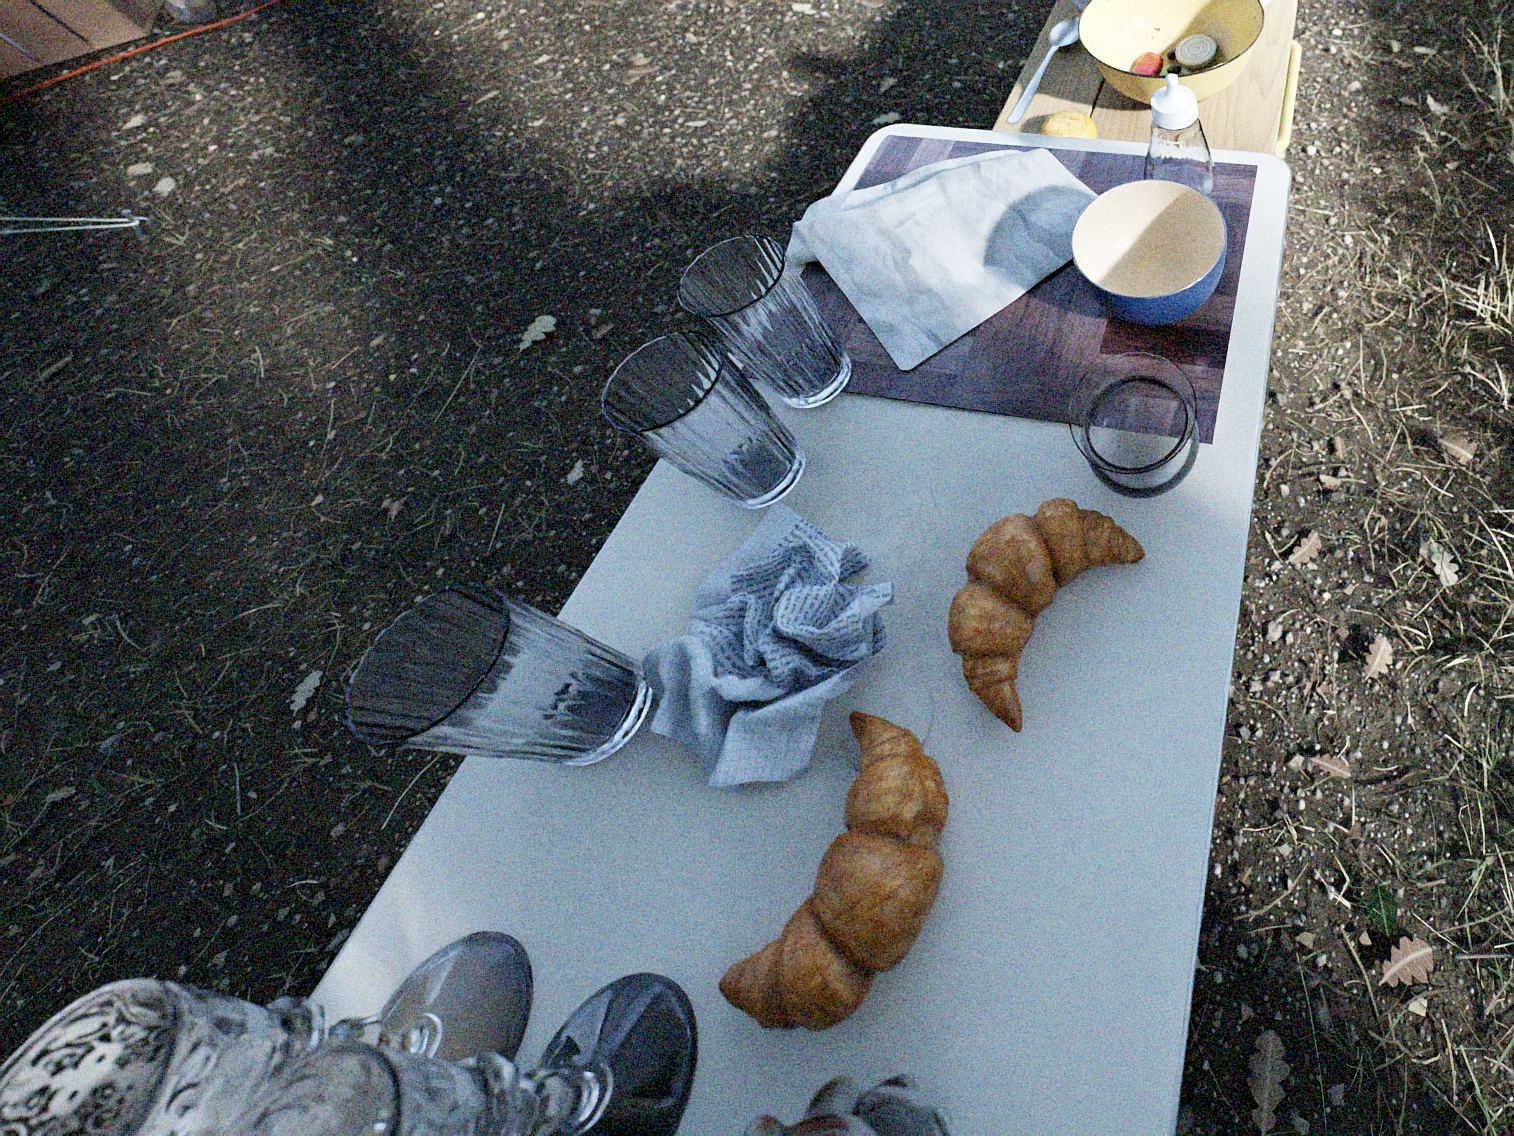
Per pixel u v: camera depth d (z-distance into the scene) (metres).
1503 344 1.310
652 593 0.524
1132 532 0.531
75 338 1.613
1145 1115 0.356
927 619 0.503
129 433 1.447
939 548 0.532
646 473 1.328
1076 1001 0.382
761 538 0.539
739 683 0.454
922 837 0.401
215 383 1.512
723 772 0.427
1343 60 1.957
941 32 2.149
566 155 1.907
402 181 1.879
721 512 0.559
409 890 0.427
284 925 0.958
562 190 1.824
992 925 0.402
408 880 0.430
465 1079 0.289
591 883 0.424
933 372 0.622
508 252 1.699
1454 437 1.243
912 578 0.520
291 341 1.569
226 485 1.360
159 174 1.957
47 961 0.949
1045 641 0.490
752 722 0.439
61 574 1.274
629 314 1.561
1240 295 0.657
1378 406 1.311
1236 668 1.081
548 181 1.848
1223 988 0.871
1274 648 1.095
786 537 0.541
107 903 0.983
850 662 0.486
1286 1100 0.812
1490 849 0.910
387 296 1.634
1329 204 1.643
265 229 1.797
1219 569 0.512
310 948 0.942
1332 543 1.181
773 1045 0.378
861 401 0.613
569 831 0.440
